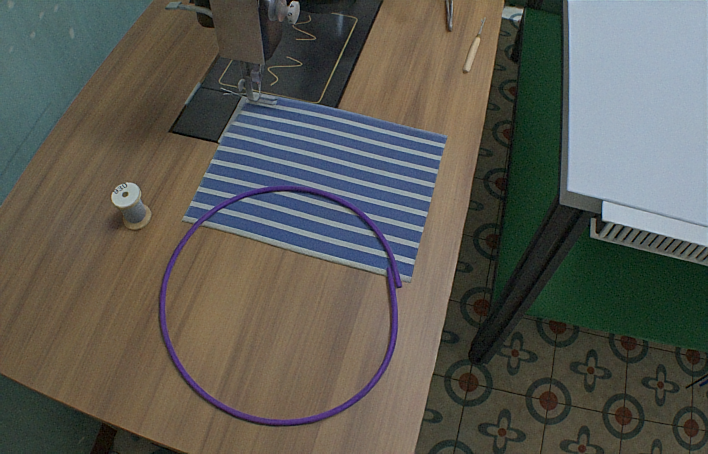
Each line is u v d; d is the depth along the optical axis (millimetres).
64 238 556
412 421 472
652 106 774
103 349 493
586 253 1184
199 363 492
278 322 518
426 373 497
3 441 743
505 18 2008
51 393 465
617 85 793
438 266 558
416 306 533
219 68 702
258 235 567
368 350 507
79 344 494
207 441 454
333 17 767
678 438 1180
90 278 532
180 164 615
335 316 524
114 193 537
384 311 529
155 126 645
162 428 457
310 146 633
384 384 490
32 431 824
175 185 599
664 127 751
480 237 1476
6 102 633
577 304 1116
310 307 528
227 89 681
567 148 725
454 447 1177
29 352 485
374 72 707
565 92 806
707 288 1144
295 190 595
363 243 567
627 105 771
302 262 554
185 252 554
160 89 679
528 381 1262
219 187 597
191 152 625
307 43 734
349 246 564
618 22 885
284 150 628
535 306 1111
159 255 551
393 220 583
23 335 493
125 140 632
